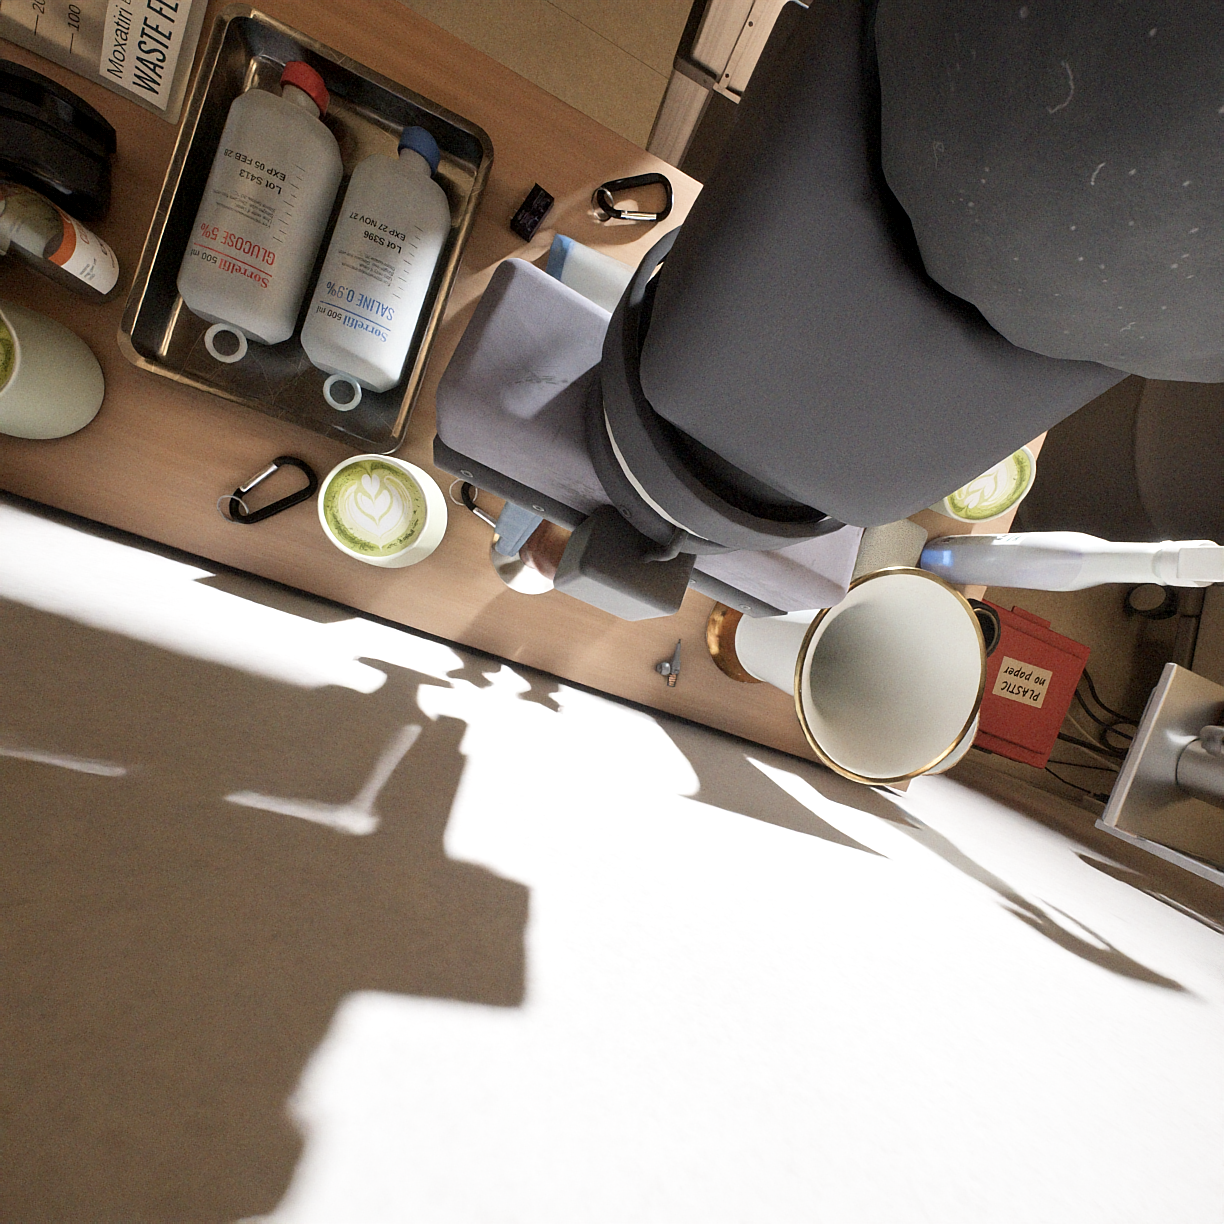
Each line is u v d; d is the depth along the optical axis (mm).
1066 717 1764
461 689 359
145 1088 83
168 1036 91
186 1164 76
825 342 67
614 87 1298
